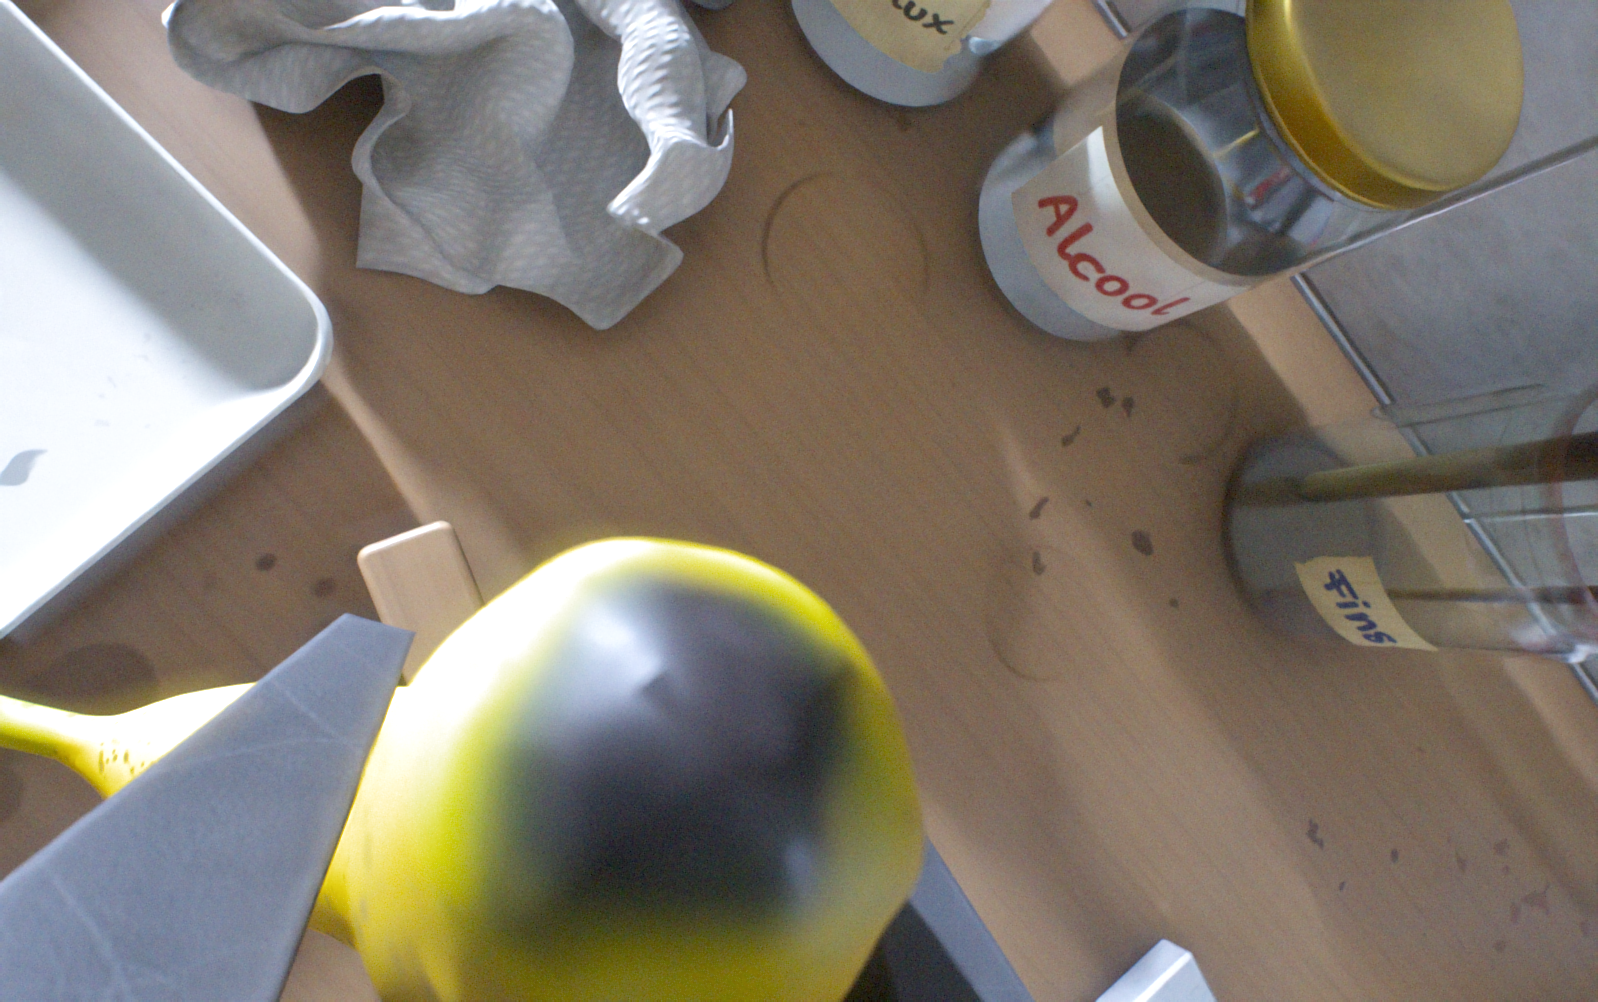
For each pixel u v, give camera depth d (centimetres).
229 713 5.3
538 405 29.0
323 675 5.8
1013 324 35.2
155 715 13.6
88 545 23.8
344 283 27.4
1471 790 40.7
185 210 25.3
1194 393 37.8
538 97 26.7
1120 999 32.6
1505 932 40.4
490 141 27.2
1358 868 38.0
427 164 27.3
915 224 34.2
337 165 27.7
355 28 24.4
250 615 25.7
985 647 33.3
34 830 23.6
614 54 30.0
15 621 22.2
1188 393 37.7
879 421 32.9
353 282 27.5
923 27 29.1
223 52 26.0
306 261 27.2
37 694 23.9
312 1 25.2
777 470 31.4
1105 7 38.1
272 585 26.0
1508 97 23.9
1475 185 32.5
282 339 26.2
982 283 34.9
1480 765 41.0
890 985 5.7
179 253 25.8
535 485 28.7
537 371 29.1
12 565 23.8
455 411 28.1
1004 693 33.4
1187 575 36.7
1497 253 33.4
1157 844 34.9
